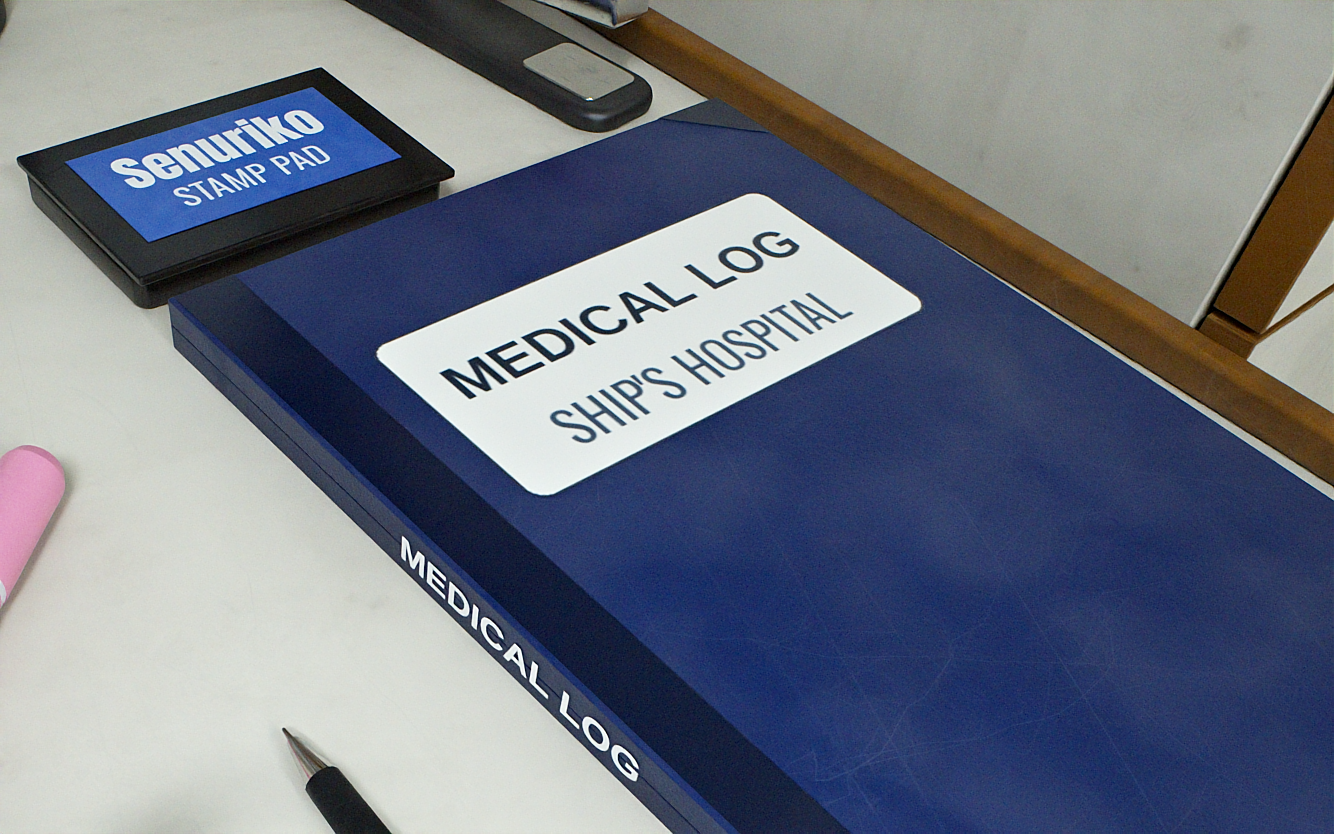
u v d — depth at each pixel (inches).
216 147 16.58
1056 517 13.75
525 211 16.18
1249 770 12.01
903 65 18.00
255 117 17.04
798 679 12.23
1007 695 12.31
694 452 13.90
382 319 14.78
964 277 16.08
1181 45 15.26
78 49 18.84
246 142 16.69
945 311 15.65
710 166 17.07
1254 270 15.99
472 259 15.54
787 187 16.93
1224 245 16.05
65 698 12.32
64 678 12.45
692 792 11.43
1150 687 12.50
